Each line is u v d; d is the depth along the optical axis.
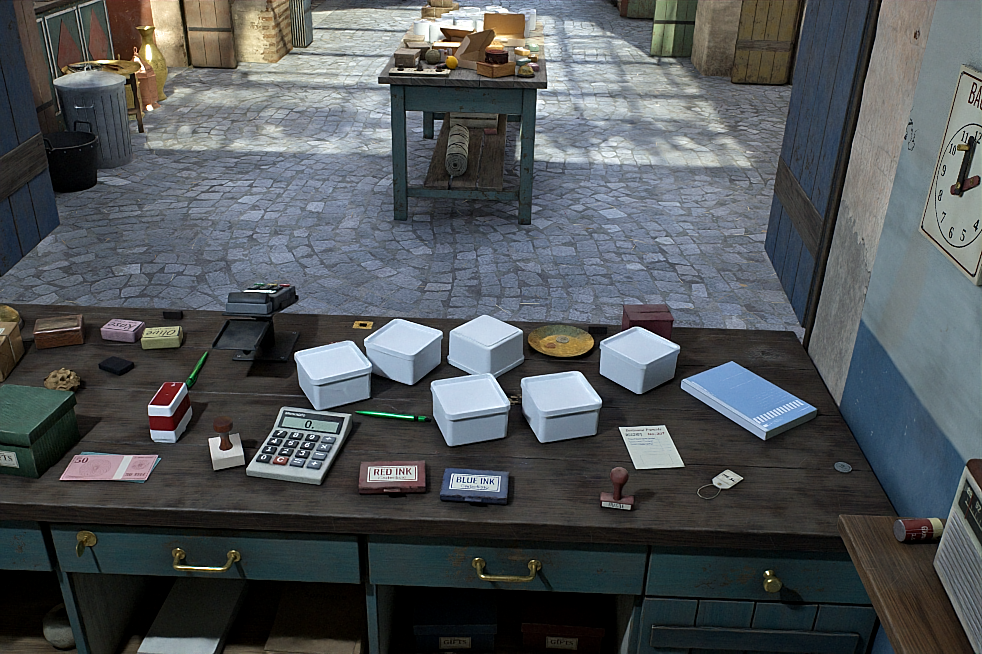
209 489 1.446
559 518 1.404
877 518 1.110
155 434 1.546
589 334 1.915
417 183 5.448
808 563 1.432
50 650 1.722
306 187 5.335
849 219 1.713
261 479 1.472
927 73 1.393
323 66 8.303
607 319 3.912
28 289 4.038
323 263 4.368
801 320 1.974
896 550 1.059
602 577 1.459
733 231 4.868
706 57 8.260
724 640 1.504
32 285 4.075
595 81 8.019
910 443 1.406
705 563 1.438
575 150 6.131
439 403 1.560
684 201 5.280
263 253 4.453
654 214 5.072
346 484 1.466
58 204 4.998
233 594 1.822
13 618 1.791
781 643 1.503
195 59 8.056
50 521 1.421
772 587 1.421
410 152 6.008
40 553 1.471
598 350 1.883
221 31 7.941
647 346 1.766
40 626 1.774
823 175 1.874
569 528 1.395
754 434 1.622
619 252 4.579
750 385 1.737
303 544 1.445
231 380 1.743
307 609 1.765
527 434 1.605
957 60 1.299
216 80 7.702
